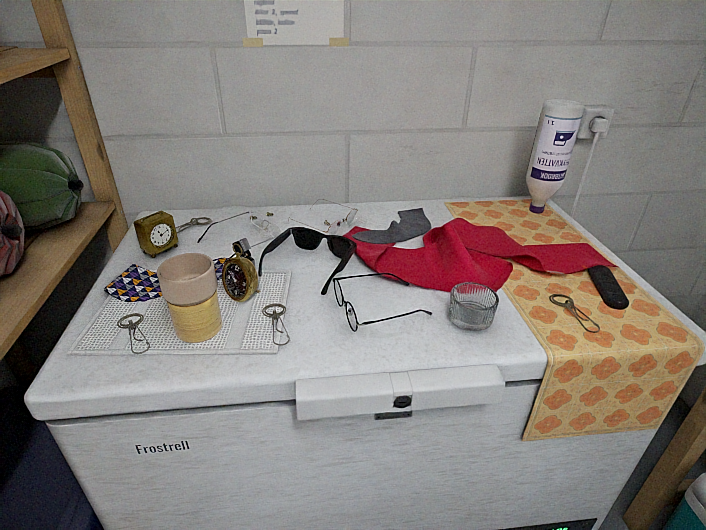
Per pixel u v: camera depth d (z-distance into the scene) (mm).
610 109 1114
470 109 1119
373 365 655
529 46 1054
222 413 664
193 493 763
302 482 782
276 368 647
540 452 817
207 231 989
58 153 921
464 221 1018
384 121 1110
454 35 1022
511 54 1059
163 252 913
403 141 1143
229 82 1021
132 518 781
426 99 1093
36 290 783
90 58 964
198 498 772
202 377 632
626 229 1375
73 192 949
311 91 1052
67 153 1065
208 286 644
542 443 802
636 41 1076
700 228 1406
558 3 1011
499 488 868
